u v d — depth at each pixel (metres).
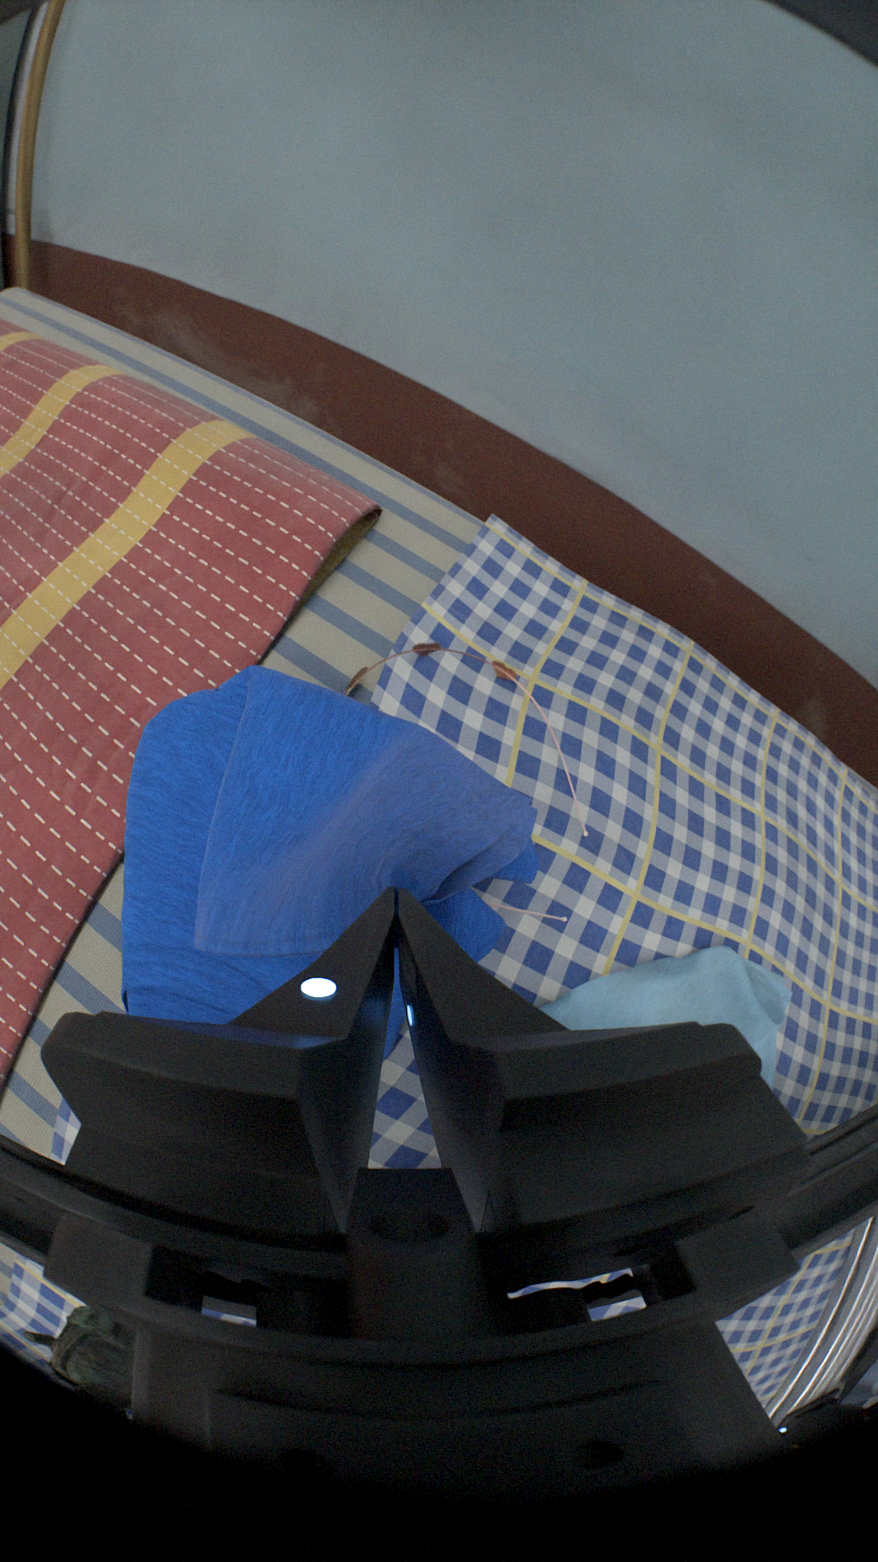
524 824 0.227
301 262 0.363
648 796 0.314
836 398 0.287
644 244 0.273
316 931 0.127
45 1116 0.106
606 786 0.308
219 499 0.289
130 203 0.345
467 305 0.351
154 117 0.260
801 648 0.438
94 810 0.193
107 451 0.281
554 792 0.294
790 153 0.187
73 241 0.395
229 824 0.200
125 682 0.230
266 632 0.277
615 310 0.315
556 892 0.262
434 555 0.359
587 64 0.188
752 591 0.423
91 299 0.459
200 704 0.226
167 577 0.269
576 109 0.216
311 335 0.416
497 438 0.427
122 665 0.233
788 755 0.379
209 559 0.282
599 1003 0.230
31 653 0.213
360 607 0.315
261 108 0.254
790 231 0.226
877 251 0.205
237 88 0.238
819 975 0.280
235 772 0.213
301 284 0.380
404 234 0.322
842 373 0.274
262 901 0.157
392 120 0.252
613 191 0.253
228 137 0.278
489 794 0.226
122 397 0.294
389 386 0.428
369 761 0.235
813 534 0.363
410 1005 0.085
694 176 0.226
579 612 0.377
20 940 0.145
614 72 0.187
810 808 0.358
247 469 0.301
